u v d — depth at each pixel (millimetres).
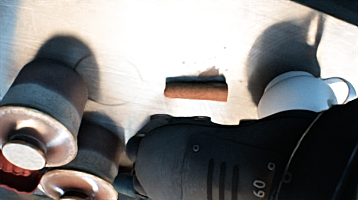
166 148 130
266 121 114
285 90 339
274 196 90
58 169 372
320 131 86
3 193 608
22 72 346
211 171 115
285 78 371
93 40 342
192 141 123
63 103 332
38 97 314
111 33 336
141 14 320
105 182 387
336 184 71
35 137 312
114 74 377
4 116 299
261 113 361
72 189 387
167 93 374
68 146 333
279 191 86
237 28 332
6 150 304
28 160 316
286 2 309
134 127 447
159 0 309
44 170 532
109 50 352
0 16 315
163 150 130
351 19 330
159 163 130
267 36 339
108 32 335
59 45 345
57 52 352
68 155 345
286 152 92
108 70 372
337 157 74
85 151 401
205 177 116
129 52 354
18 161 318
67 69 363
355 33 333
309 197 75
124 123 441
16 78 344
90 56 357
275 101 342
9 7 308
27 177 512
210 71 372
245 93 400
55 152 336
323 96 328
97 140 421
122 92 398
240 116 430
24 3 306
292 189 83
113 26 329
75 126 345
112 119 435
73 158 352
